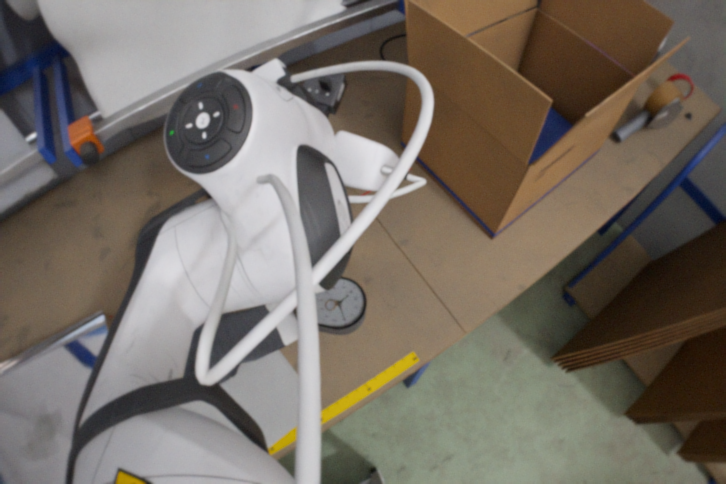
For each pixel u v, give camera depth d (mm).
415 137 193
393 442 1424
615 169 933
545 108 508
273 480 140
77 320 746
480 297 776
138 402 154
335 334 740
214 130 246
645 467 1309
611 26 737
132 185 918
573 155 778
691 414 1011
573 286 1624
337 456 1398
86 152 559
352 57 1132
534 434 1418
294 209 171
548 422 1438
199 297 302
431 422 1459
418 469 1371
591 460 1348
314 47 1204
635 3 668
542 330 1629
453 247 831
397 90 1060
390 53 1141
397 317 759
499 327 1643
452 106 707
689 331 823
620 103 741
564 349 1455
